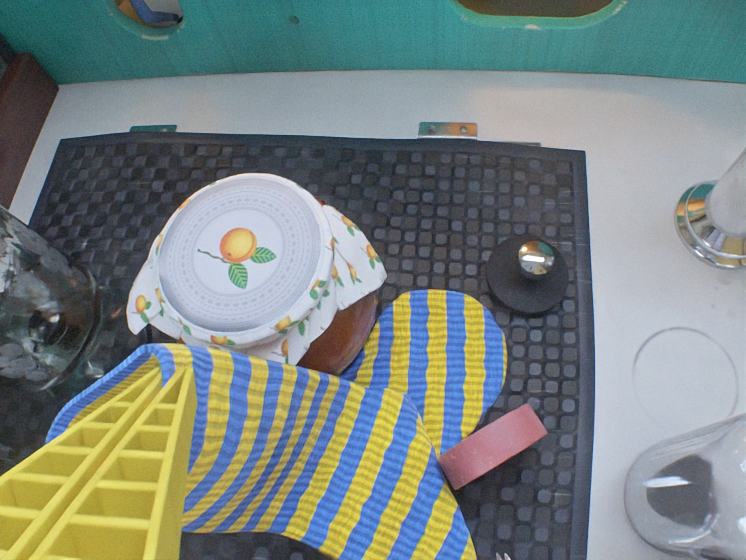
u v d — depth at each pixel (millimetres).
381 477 262
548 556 255
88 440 115
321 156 363
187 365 154
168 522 91
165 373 140
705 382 282
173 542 94
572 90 368
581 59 360
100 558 85
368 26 354
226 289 227
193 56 392
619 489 267
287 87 396
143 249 351
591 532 260
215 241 236
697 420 275
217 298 226
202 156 373
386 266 327
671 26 322
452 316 304
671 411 278
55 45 385
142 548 85
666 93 359
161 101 406
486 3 380
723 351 287
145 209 363
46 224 369
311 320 237
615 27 330
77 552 85
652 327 297
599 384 289
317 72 399
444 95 377
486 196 337
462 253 325
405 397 280
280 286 225
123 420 117
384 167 353
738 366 283
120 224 361
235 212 241
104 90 420
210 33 369
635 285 308
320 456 257
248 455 191
